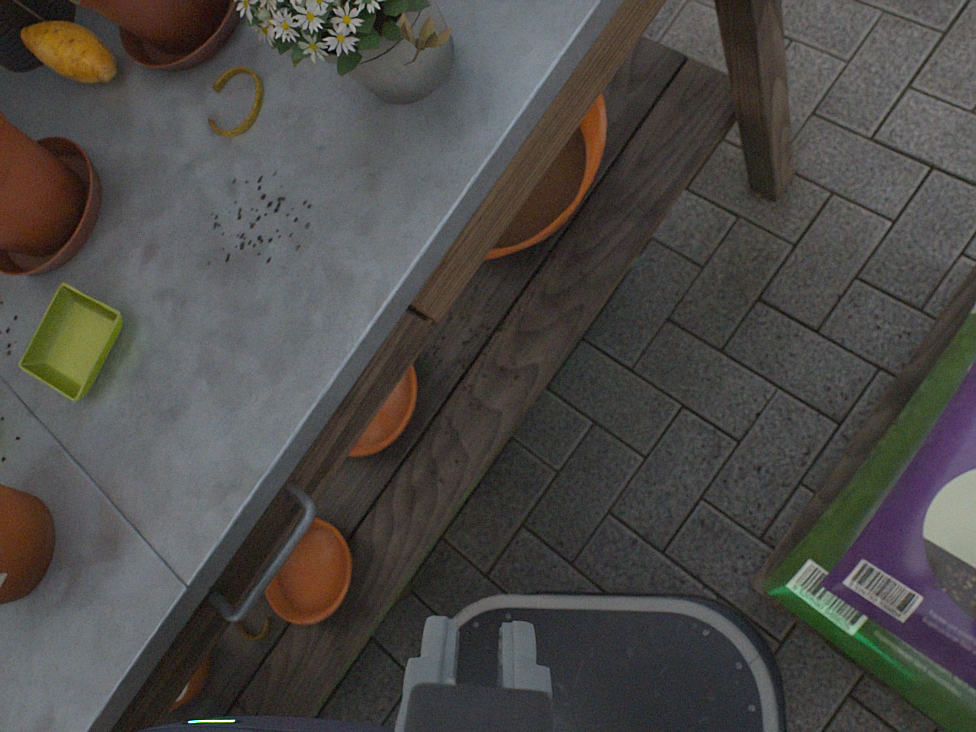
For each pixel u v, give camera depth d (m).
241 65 0.780
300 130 0.734
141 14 0.738
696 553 1.346
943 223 1.339
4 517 0.664
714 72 1.263
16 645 0.702
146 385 0.723
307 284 0.688
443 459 1.261
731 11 0.983
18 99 0.887
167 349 0.725
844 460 1.182
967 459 0.947
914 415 1.079
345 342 0.661
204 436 0.687
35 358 0.763
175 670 0.769
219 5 0.787
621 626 1.118
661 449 1.408
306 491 0.777
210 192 0.753
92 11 0.880
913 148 1.385
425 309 0.772
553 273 1.274
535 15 0.675
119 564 0.685
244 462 0.666
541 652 1.147
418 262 0.659
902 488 0.986
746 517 1.332
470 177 0.658
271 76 0.763
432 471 1.261
